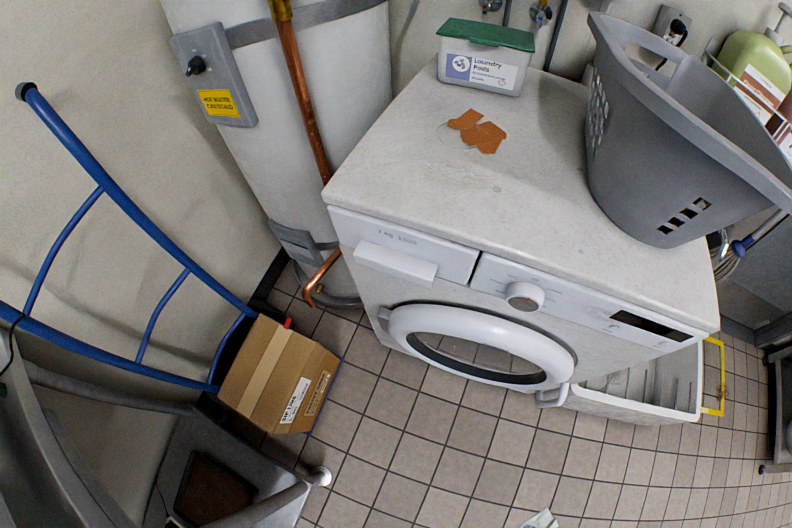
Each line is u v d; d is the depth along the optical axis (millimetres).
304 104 411
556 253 319
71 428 348
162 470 645
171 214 625
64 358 353
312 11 318
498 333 464
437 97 477
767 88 240
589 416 949
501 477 860
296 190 621
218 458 702
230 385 712
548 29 509
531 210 349
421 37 644
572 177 382
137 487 551
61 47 183
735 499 601
